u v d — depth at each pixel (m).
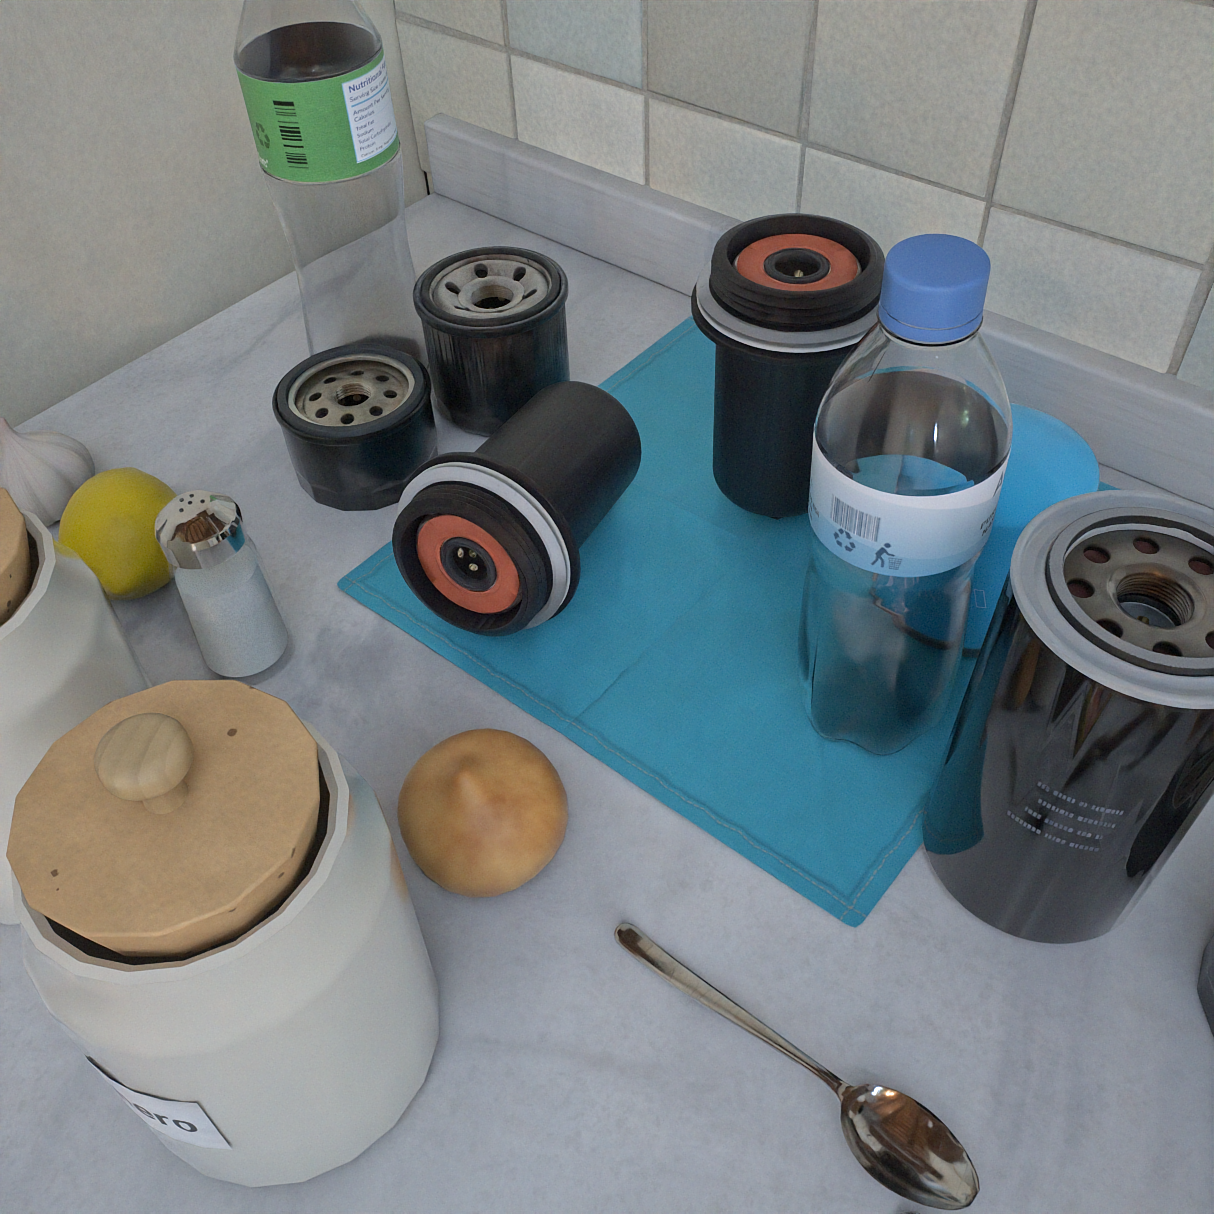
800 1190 0.358
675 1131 0.371
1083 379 0.556
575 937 0.418
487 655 0.508
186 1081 0.300
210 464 0.607
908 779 0.455
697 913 0.422
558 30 0.662
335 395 0.571
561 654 0.506
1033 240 0.549
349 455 0.550
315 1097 0.326
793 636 0.509
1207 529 0.341
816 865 0.431
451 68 0.735
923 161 0.562
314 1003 0.299
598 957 0.412
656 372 0.645
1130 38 0.471
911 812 0.445
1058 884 0.377
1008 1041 0.386
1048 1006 0.394
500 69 0.708
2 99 0.585
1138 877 0.375
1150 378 0.543
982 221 0.563
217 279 0.731
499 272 0.596
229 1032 0.288
